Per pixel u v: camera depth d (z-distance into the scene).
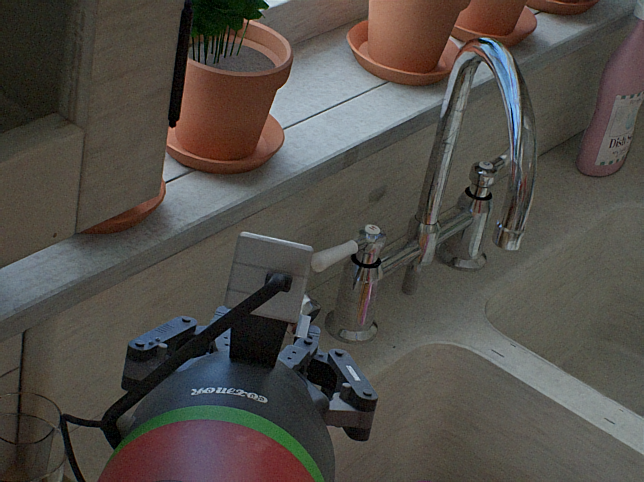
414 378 1.521
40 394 1.246
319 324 1.495
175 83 0.682
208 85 1.270
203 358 0.737
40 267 1.165
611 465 1.449
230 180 1.319
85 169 0.662
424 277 1.597
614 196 1.813
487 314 1.608
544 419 1.481
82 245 1.199
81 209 0.673
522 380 1.484
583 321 1.860
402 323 1.521
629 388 1.825
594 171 1.835
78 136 0.647
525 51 1.647
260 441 0.619
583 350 1.873
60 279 1.157
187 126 1.317
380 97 1.498
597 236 1.778
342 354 0.818
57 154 0.641
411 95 1.513
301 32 1.556
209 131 1.309
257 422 0.634
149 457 0.601
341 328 1.479
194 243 1.264
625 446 1.433
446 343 1.513
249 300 0.657
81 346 1.249
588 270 1.801
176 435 0.614
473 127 1.661
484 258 1.635
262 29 1.347
